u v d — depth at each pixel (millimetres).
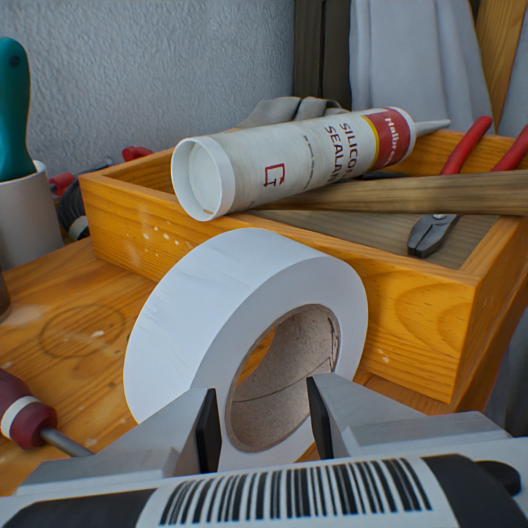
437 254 376
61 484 77
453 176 296
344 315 204
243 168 275
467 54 701
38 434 222
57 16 523
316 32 820
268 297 164
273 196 306
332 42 826
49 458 225
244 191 280
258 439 200
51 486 77
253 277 163
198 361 153
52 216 436
